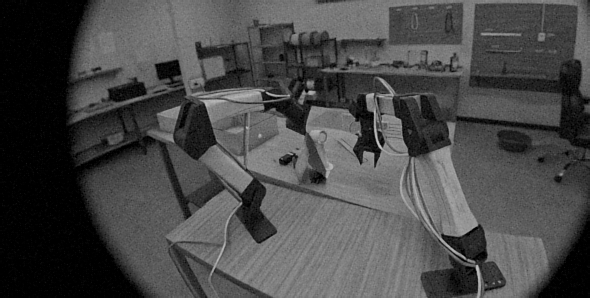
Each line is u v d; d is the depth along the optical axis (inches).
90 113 95.98
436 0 127.14
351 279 21.77
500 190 80.25
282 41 168.41
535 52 111.31
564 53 104.58
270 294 20.52
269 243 26.38
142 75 139.59
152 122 147.96
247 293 51.93
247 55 208.70
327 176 40.19
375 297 19.87
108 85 122.20
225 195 34.97
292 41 164.42
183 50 74.29
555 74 109.46
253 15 191.34
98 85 117.02
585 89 104.19
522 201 73.51
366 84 163.20
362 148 34.68
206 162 22.93
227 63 196.93
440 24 129.40
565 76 73.13
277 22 182.18
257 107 26.59
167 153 68.02
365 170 41.30
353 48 159.42
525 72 116.37
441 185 20.05
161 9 144.62
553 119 116.32
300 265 23.53
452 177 20.14
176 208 81.18
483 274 20.24
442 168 20.21
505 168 92.20
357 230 27.66
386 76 154.69
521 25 110.81
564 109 75.34
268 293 20.61
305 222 29.33
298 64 163.82
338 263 23.58
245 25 198.88
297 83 30.88
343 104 160.09
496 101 128.37
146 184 95.40
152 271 55.42
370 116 30.91
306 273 22.62
